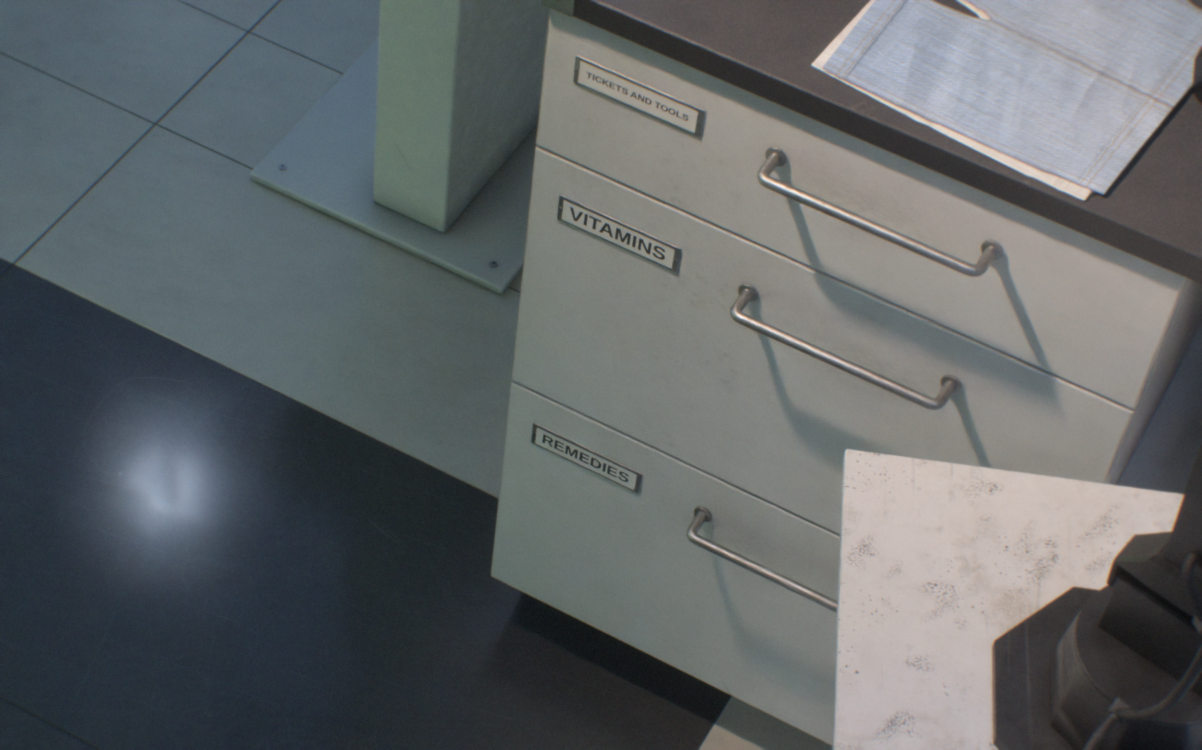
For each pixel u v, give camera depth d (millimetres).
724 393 2308
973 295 2077
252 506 2823
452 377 2973
